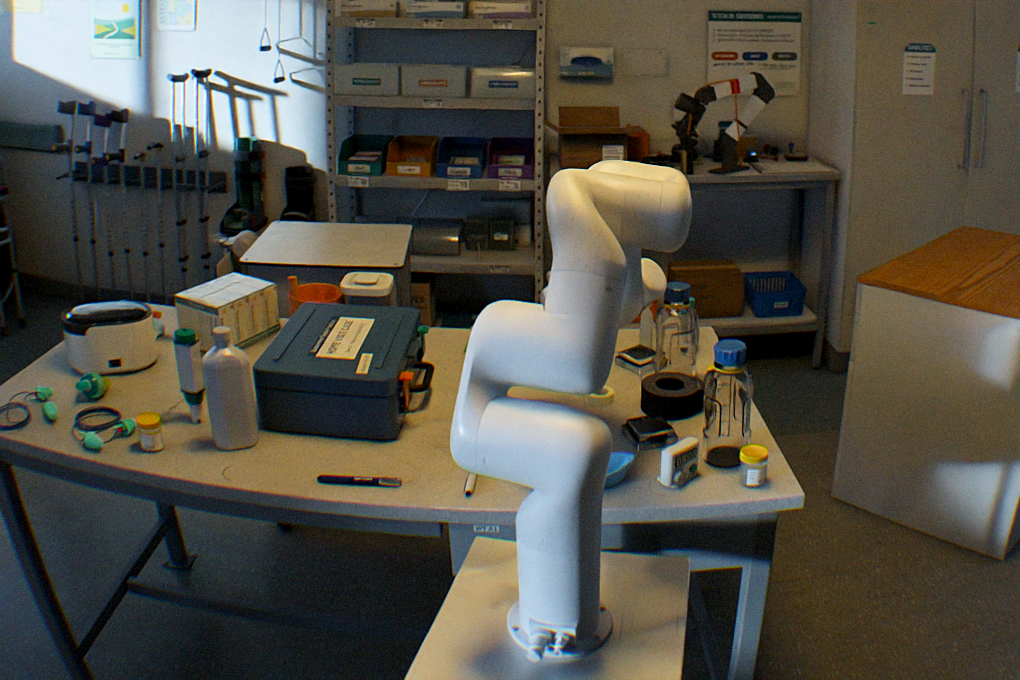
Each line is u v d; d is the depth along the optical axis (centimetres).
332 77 317.0
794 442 263.2
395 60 359.7
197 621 146.0
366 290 164.1
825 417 281.1
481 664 70.3
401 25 318.9
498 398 80.4
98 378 121.4
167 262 351.7
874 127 316.0
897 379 210.8
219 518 194.5
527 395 146.2
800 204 375.7
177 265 352.1
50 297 342.1
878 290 217.8
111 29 347.4
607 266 84.4
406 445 123.5
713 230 372.5
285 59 355.6
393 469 115.2
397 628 141.0
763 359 340.0
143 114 349.9
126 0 347.9
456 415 78.1
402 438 125.8
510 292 365.4
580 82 366.5
